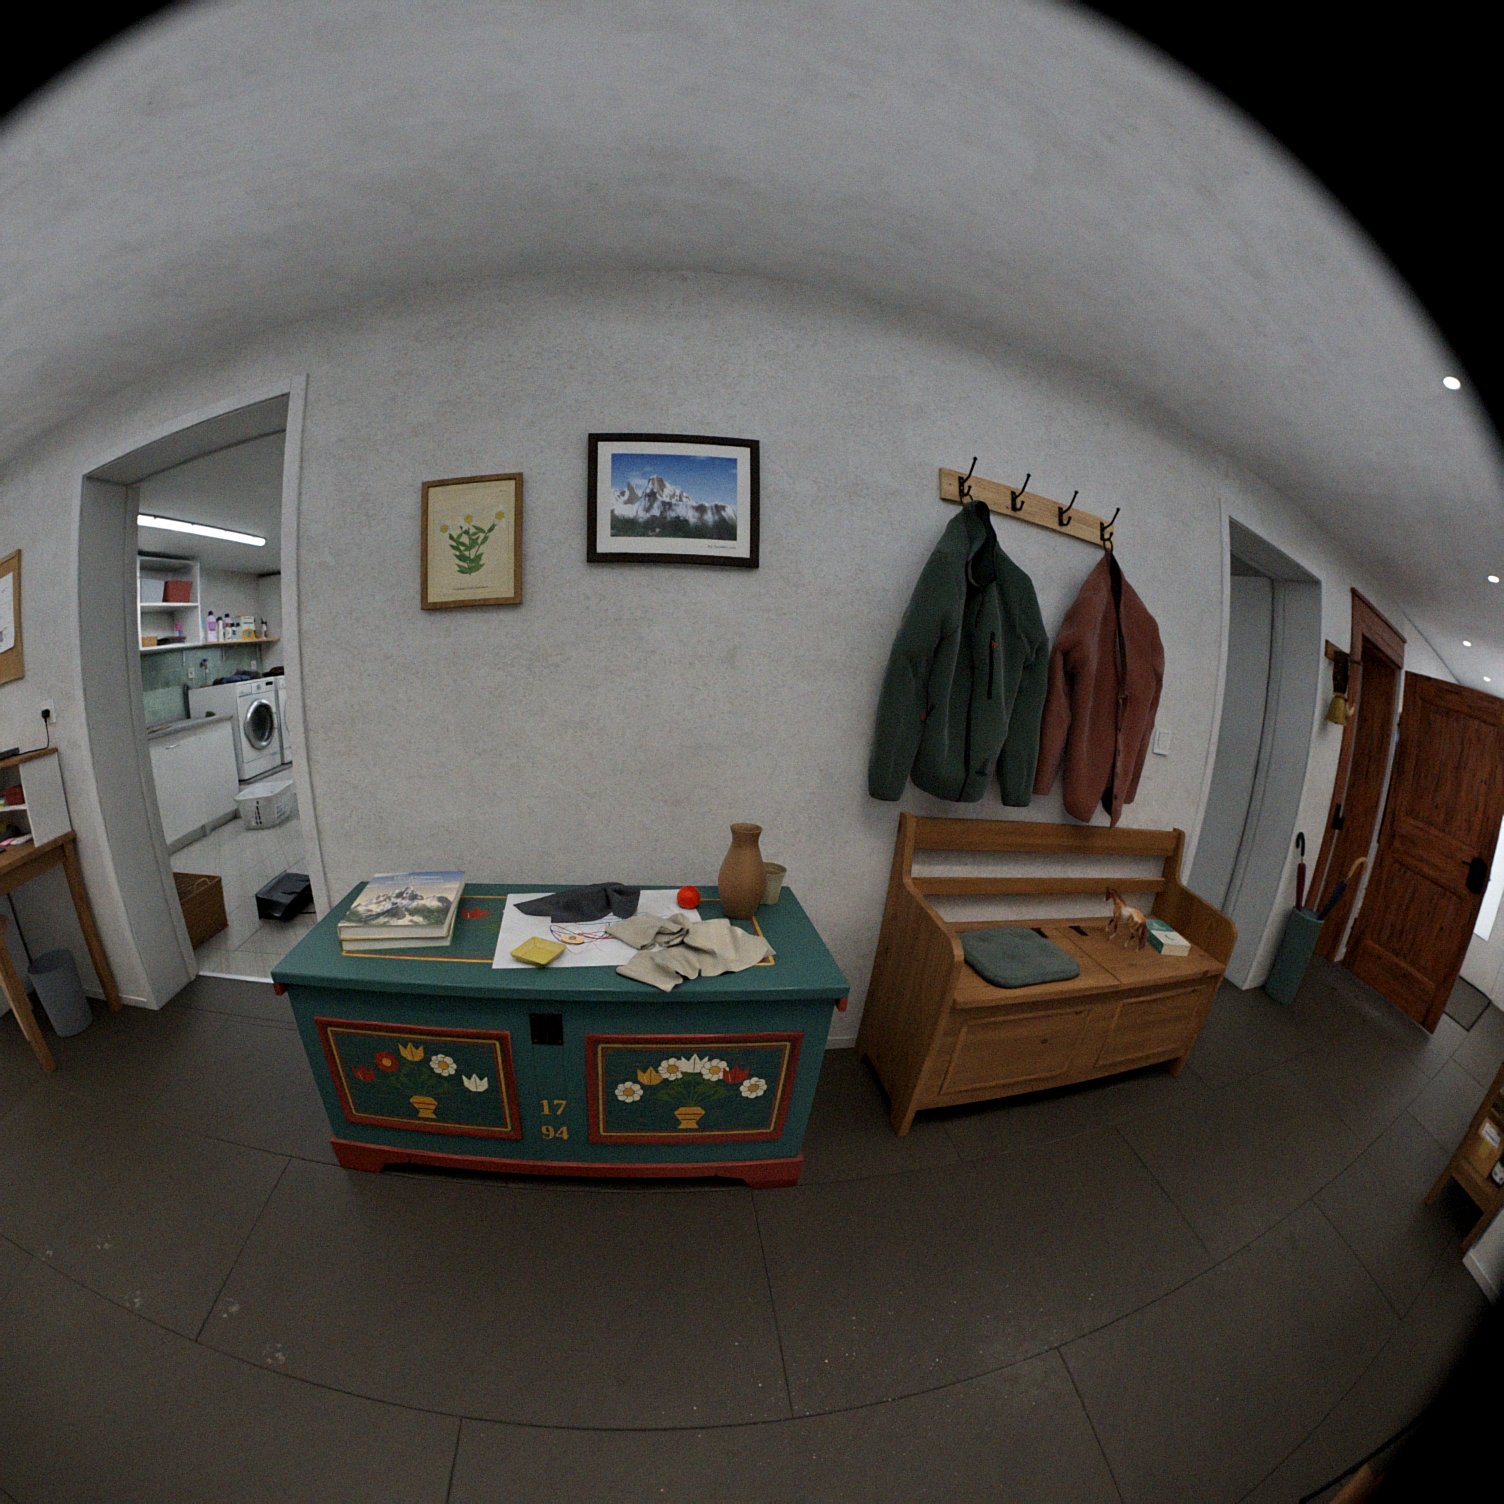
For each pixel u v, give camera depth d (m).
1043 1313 0.820
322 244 0.723
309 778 1.503
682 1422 0.743
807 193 0.643
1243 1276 0.657
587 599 1.359
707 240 0.871
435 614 1.366
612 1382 0.826
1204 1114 1.215
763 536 1.297
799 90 0.341
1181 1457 0.354
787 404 1.164
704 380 1.147
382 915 1.212
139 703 1.673
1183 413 0.948
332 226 0.668
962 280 0.818
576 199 0.719
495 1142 1.248
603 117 0.457
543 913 1.355
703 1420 0.745
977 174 0.432
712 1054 1.150
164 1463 0.448
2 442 0.882
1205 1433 0.368
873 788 1.411
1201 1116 1.212
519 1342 0.901
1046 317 0.836
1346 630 1.164
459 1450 0.663
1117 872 1.605
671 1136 1.234
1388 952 1.379
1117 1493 0.364
